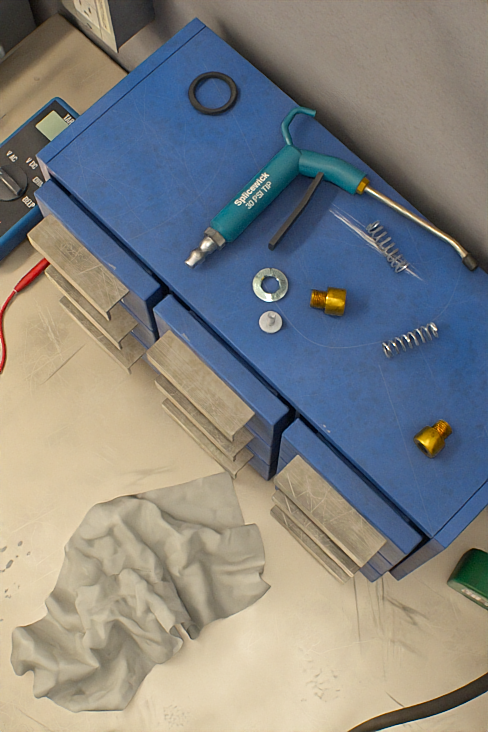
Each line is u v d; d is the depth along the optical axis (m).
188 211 0.881
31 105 1.202
